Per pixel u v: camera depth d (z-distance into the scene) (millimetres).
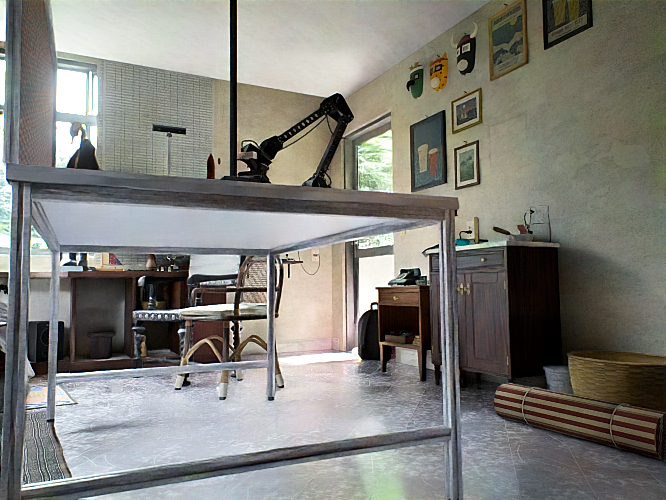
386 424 2425
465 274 3165
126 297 4542
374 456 1966
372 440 1407
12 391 1091
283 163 5419
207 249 2883
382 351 3951
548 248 3024
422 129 4232
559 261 3071
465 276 3164
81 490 1130
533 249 2971
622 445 1990
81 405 2921
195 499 1585
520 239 2980
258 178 2072
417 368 4106
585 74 2953
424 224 1647
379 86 4835
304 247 2538
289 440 2186
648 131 2634
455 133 3896
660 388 2218
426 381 3530
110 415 2674
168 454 2023
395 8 3694
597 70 2889
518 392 2413
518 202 3351
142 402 2973
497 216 3506
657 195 2586
